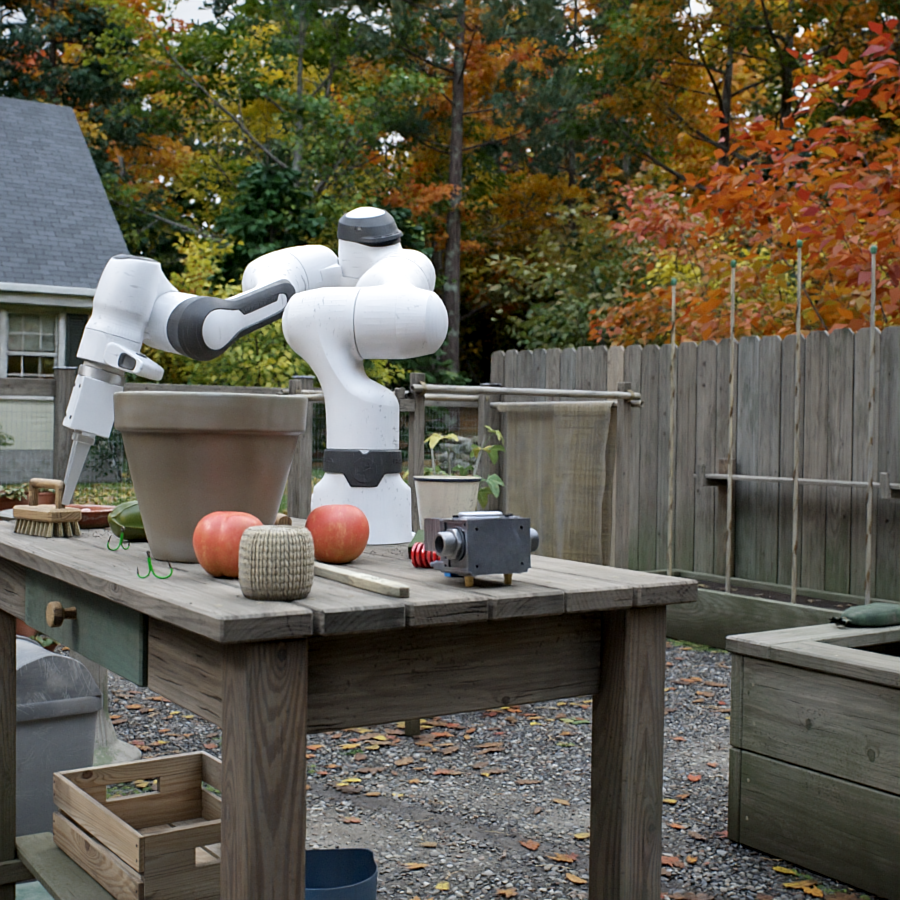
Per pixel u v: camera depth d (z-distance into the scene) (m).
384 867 2.768
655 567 6.764
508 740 3.921
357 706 1.254
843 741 2.685
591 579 1.434
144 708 4.227
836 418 5.741
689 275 26.396
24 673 2.573
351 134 34.592
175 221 39.184
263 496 1.550
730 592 5.863
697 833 3.010
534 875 2.720
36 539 1.817
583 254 31.319
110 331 1.844
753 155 40.788
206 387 6.909
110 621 1.508
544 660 1.388
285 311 1.860
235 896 1.165
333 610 1.174
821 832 2.731
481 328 48.336
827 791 2.719
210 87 39.175
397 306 1.806
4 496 4.129
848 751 2.673
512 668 1.363
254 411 1.503
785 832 2.818
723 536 6.258
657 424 6.754
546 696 1.391
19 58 42.091
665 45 37.843
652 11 39.238
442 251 42.825
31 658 2.623
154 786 3.329
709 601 5.647
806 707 2.771
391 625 1.209
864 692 2.639
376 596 1.281
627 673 1.407
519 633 1.368
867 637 3.053
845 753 2.680
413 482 3.917
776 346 6.047
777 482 5.772
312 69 43.133
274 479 1.560
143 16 37.418
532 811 3.195
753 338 6.174
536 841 2.949
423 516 1.709
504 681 1.358
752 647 2.892
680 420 6.605
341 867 1.577
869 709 2.628
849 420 5.678
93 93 39.985
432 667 1.304
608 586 1.372
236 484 1.518
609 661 1.430
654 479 6.772
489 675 1.346
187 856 1.830
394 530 1.833
